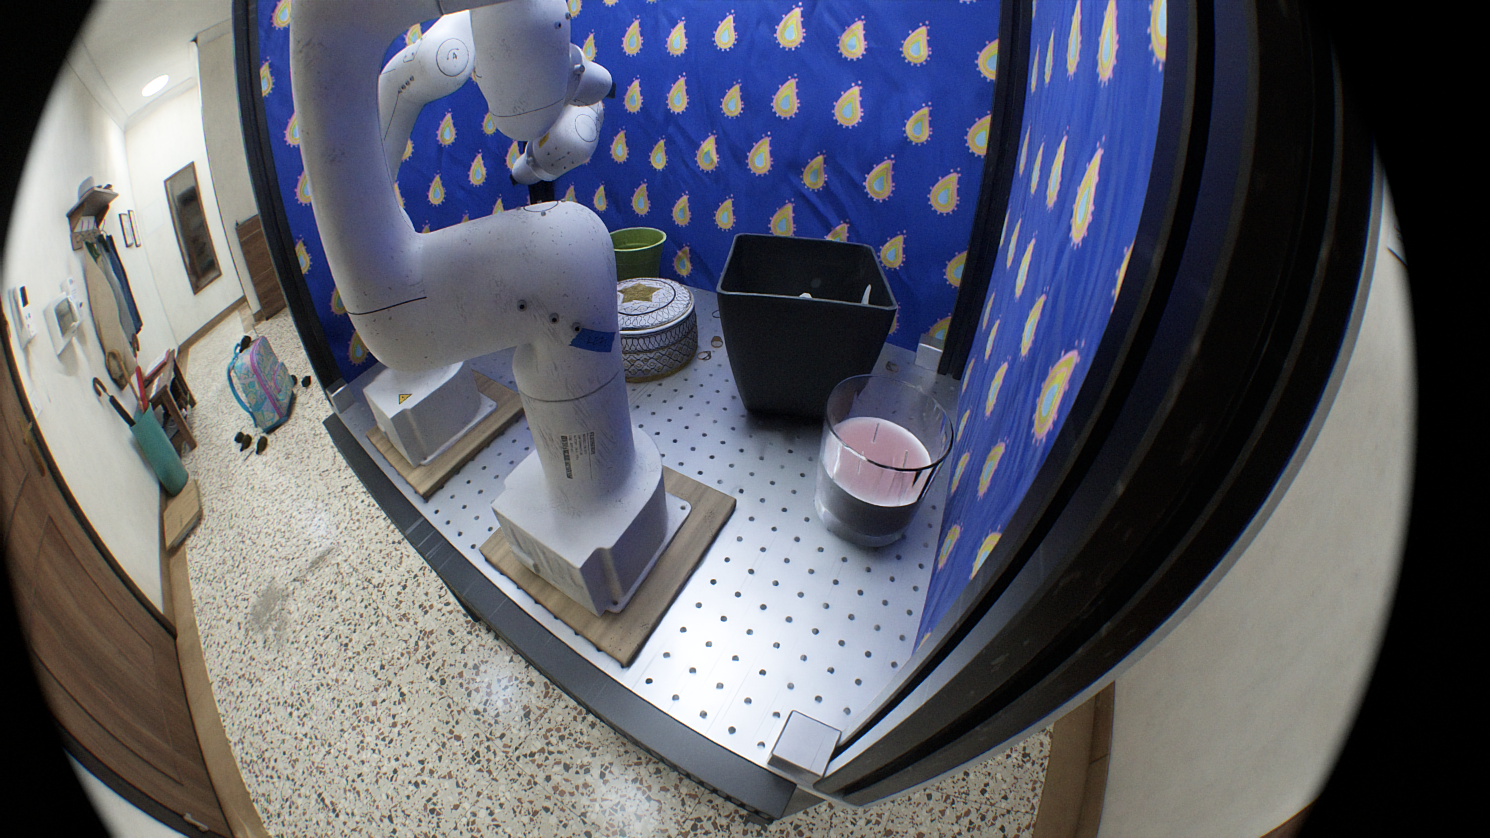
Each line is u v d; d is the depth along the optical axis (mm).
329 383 566
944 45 409
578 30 645
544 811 685
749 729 286
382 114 392
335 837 484
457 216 741
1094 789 520
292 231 458
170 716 371
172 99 1368
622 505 344
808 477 480
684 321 607
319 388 1855
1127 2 82
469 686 889
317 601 984
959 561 292
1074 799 549
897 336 673
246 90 275
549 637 345
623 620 346
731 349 486
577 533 323
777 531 428
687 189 732
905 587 371
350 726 730
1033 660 96
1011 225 410
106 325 679
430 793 661
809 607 364
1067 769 617
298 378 1943
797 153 603
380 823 563
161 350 1830
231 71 1541
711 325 728
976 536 269
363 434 533
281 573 1025
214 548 1018
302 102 123
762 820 580
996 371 360
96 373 586
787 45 515
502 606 364
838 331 443
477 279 219
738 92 592
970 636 109
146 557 686
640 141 723
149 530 802
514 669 940
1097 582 65
